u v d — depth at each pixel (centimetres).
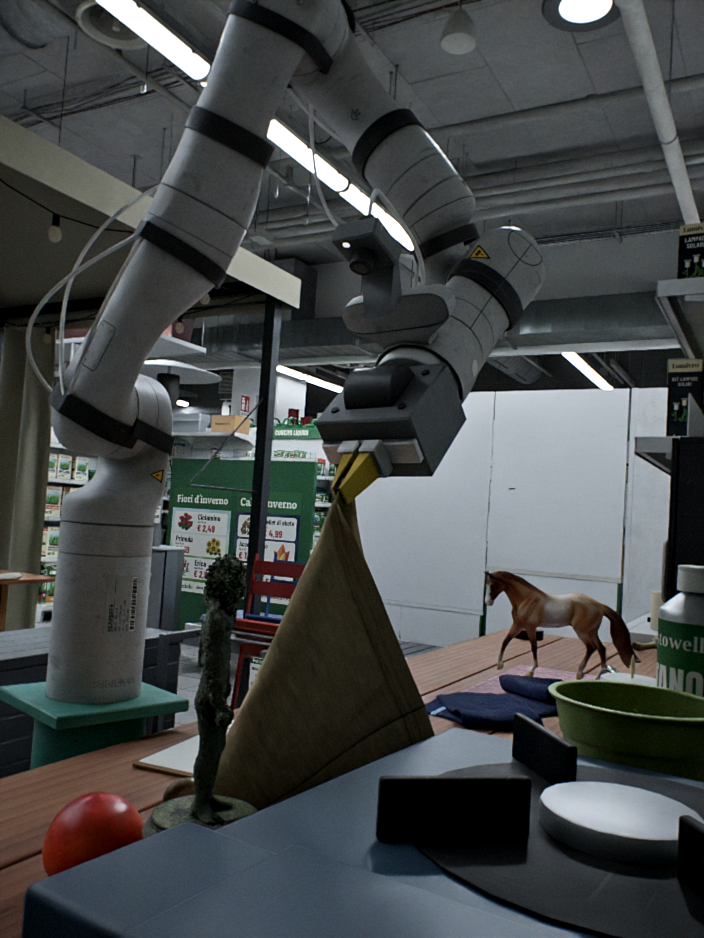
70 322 448.8
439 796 33.8
